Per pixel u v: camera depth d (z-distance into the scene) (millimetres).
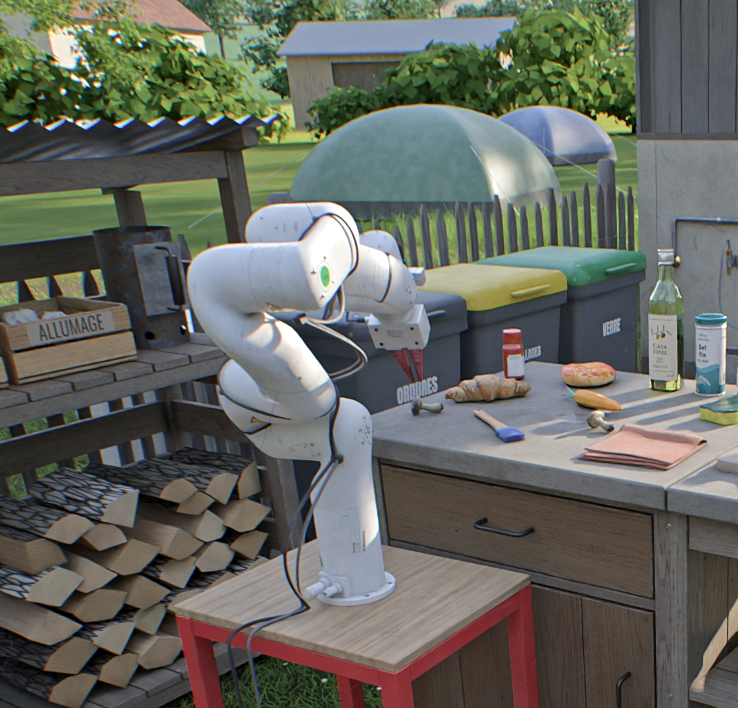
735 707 1770
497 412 2051
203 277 1366
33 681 2555
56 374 2376
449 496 1922
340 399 1628
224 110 40016
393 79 40278
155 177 2415
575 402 2108
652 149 4916
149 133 2386
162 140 2490
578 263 3743
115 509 2545
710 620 1857
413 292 1724
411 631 1620
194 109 35699
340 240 1426
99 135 2263
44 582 2428
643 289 5203
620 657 1855
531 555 1874
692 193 4897
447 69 40362
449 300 3172
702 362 2104
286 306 1380
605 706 1915
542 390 2200
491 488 1864
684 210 4947
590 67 41602
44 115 36537
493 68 42444
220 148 2560
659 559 1733
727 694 1788
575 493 1734
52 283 2807
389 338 1882
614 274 3859
